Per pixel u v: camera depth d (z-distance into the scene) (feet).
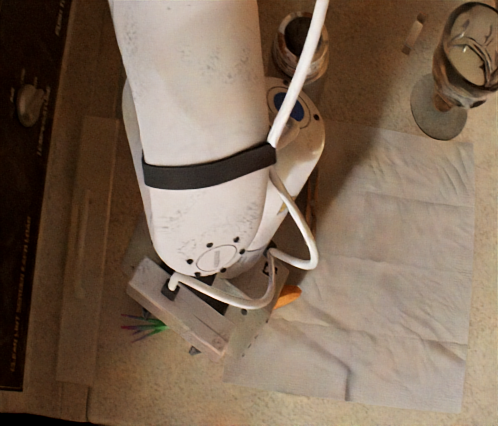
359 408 2.097
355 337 2.165
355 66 2.465
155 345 2.156
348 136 2.378
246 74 1.118
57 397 2.095
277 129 1.142
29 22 2.173
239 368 2.134
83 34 2.494
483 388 2.112
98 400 2.096
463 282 2.218
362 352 2.147
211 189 1.160
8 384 1.972
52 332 2.161
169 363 2.138
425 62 2.474
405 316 2.183
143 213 1.802
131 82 1.102
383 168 2.341
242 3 1.108
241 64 1.109
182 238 1.244
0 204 1.985
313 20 1.029
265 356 2.146
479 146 2.375
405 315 2.184
